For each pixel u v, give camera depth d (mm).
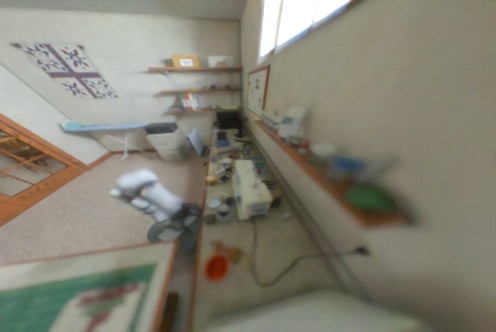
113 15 1288
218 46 1580
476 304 204
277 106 817
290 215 712
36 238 1208
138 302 350
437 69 208
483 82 174
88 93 1771
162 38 1461
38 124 1666
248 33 1204
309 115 530
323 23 401
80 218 1388
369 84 304
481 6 168
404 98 250
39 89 1672
